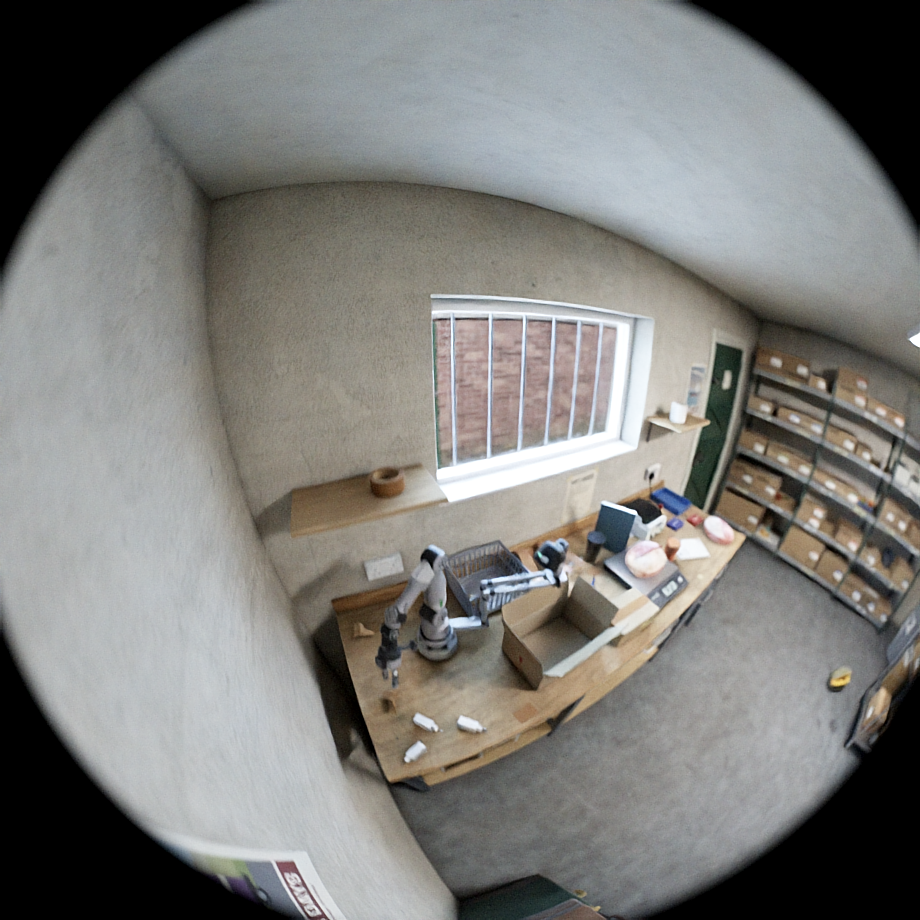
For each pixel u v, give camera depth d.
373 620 1.098
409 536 1.154
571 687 0.819
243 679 0.395
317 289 0.713
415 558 1.208
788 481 2.272
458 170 0.619
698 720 1.047
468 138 0.450
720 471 2.765
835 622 1.100
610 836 0.519
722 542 1.365
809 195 0.196
